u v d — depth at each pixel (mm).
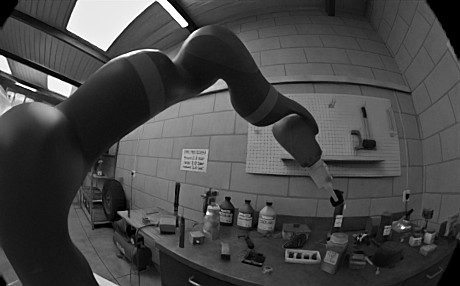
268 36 1186
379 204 555
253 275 370
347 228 637
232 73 293
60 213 80
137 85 165
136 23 1367
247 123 1130
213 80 337
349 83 774
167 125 1550
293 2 971
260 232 781
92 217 1521
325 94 856
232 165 1123
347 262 319
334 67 852
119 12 1052
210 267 412
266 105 350
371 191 613
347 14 748
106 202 1676
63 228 80
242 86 316
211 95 1346
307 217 792
